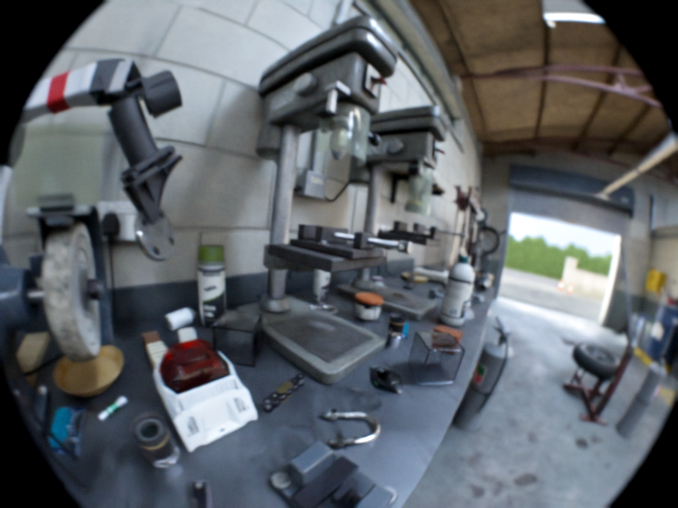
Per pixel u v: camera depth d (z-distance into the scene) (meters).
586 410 0.963
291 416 0.276
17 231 0.132
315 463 0.164
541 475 0.608
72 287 0.102
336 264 0.348
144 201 0.262
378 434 0.251
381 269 1.305
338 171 0.897
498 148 3.818
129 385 0.227
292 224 0.778
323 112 0.344
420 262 1.879
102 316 0.197
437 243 0.754
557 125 2.339
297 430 0.252
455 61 1.734
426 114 0.613
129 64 0.138
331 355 0.402
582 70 0.909
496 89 2.044
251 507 0.130
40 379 0.113
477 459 0.866
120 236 0.342
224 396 0.229
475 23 1.101
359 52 0.326
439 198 2.010
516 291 5.651
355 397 0.334
